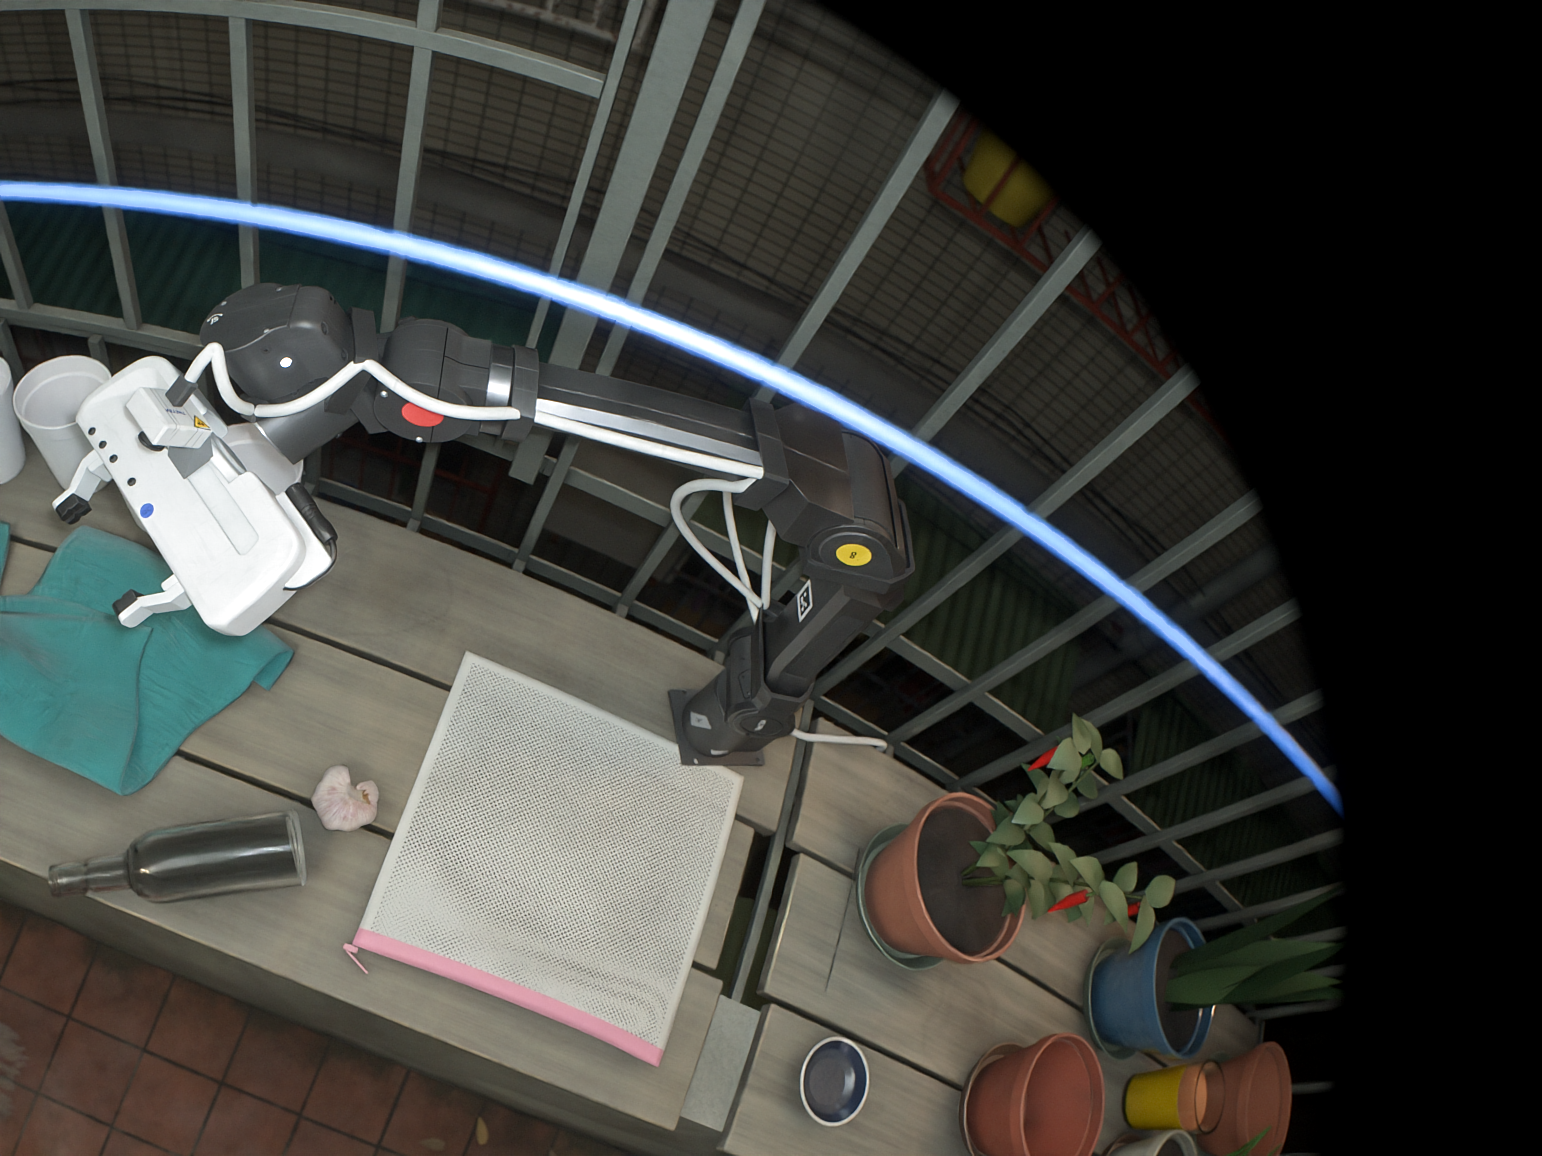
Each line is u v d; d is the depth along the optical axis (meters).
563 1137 1.773
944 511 2.672
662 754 0.875
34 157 2.723
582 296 0.139
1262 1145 0.706
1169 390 0.304
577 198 0.457
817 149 1.605
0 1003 1.812
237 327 0.459
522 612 0.897
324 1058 1.799
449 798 0.866
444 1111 1.782
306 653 0.889
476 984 0.828
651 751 0.874
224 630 0.550
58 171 2.790
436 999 0.841
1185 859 0.726
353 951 0.838
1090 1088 0.717
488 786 0.869
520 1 1.541
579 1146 1.770
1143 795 2.668
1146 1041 0.723
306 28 1.869
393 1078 1.791
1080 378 1.733
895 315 2.033
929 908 0.739
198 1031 1.805
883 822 0.866
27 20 1.971
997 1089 0.756
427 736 0.877
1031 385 1.910
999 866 0.659
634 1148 1.586
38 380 0.803
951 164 1.149
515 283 0.142
